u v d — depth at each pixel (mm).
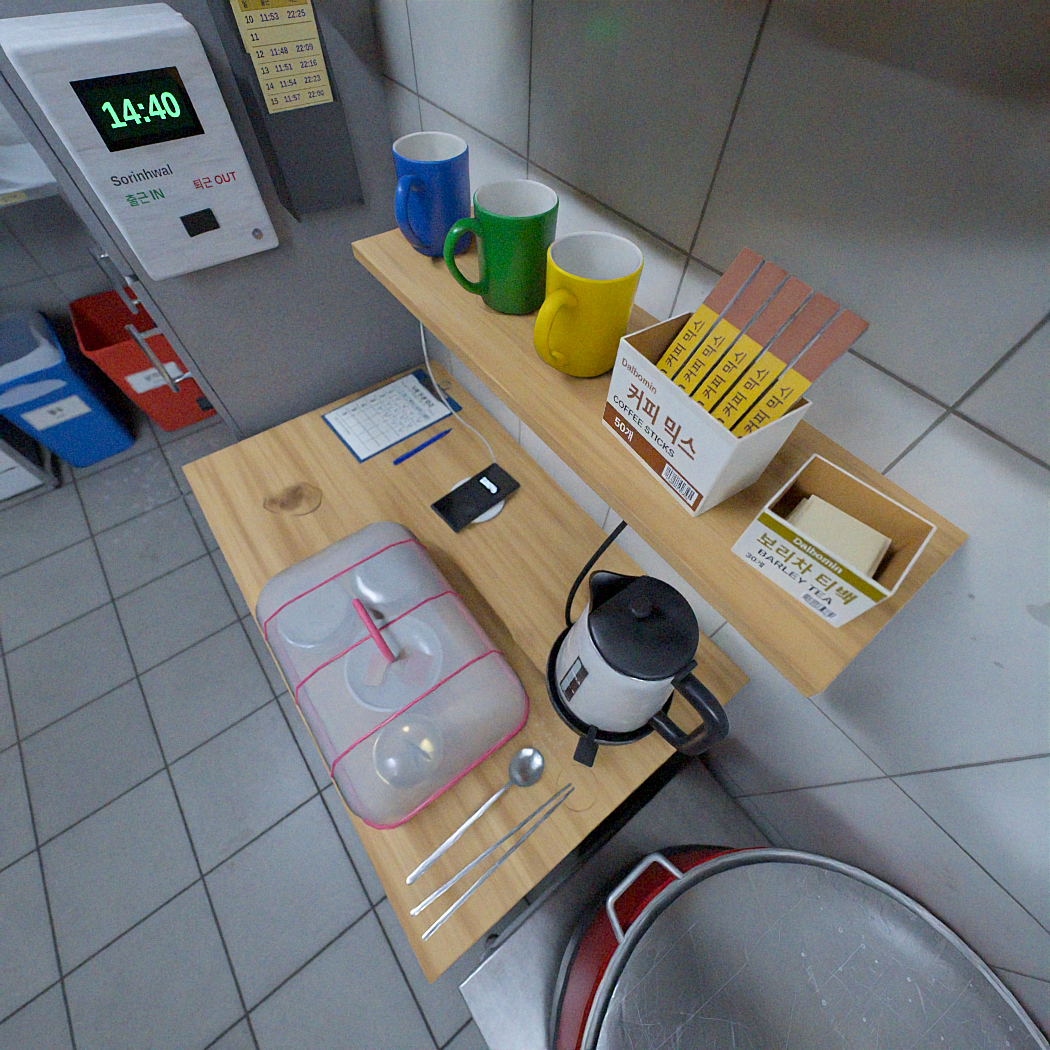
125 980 1034
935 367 330
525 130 521
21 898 1103
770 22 308
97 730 1301
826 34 290
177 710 1334
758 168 356
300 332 873
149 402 1760
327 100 612
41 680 1367
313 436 918
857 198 318
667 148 404
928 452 360
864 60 282
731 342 337
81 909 1096
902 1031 498
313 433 922
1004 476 329
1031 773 422
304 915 1102
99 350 1547
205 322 767
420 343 1054
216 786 1237
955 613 405
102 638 1438
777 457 400
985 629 391
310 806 1219
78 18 478
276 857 1159
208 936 1077
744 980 516
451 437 927
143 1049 979
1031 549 338
